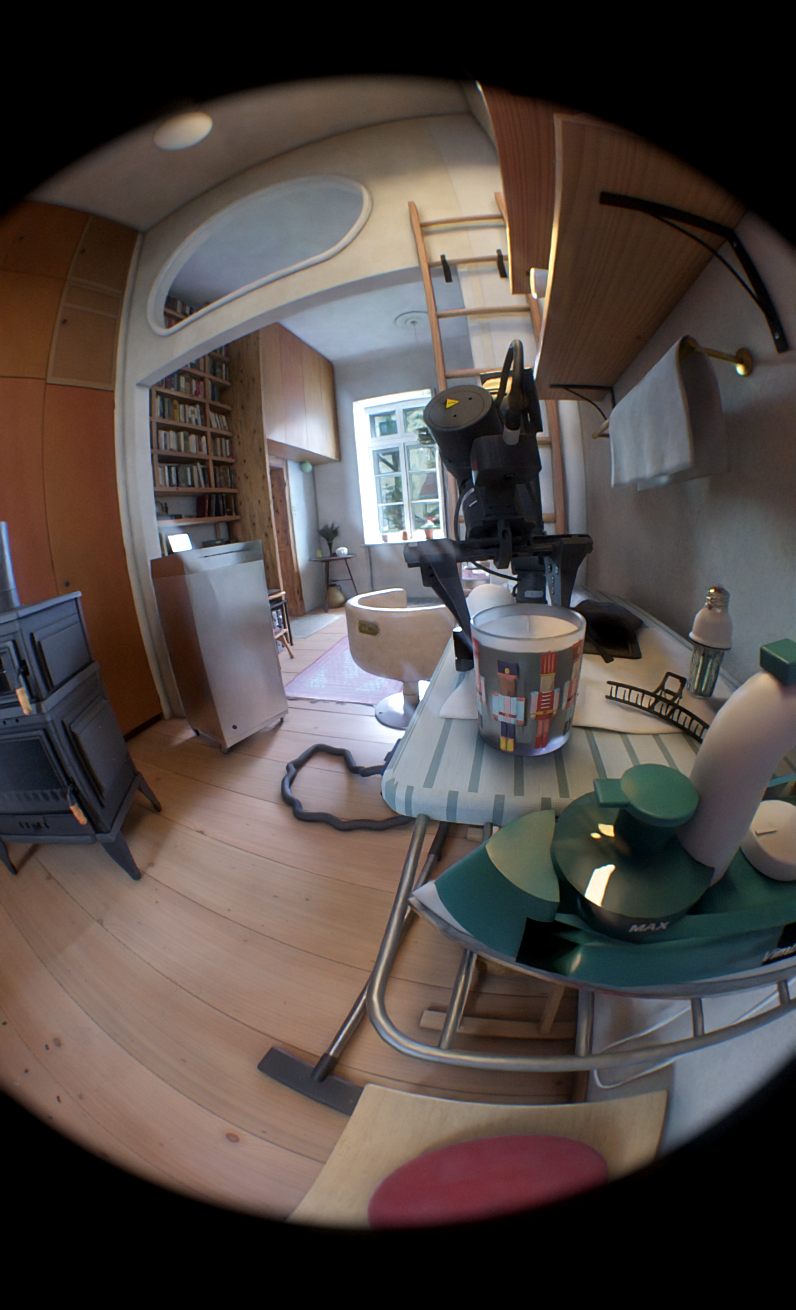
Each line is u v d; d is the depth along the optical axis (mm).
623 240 163
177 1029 485
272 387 3147
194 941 771
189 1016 533
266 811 1363
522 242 446
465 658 379
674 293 223
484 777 231
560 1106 144
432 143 506
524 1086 348
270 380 3093
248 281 2112
